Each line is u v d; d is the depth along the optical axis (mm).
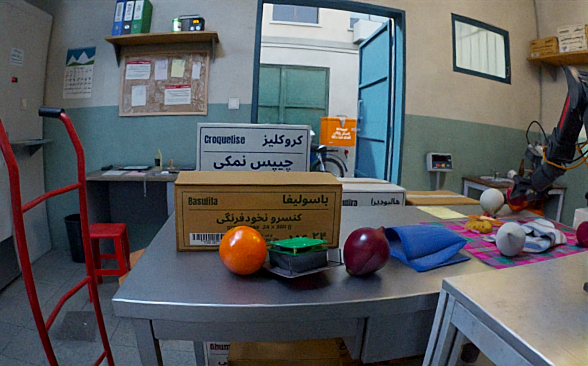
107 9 2326
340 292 502
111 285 2122
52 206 2532
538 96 3096
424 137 2949
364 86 3981
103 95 2463
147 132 2582
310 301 472
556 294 376
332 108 5992
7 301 1571
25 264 542
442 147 2994
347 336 514
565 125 591
